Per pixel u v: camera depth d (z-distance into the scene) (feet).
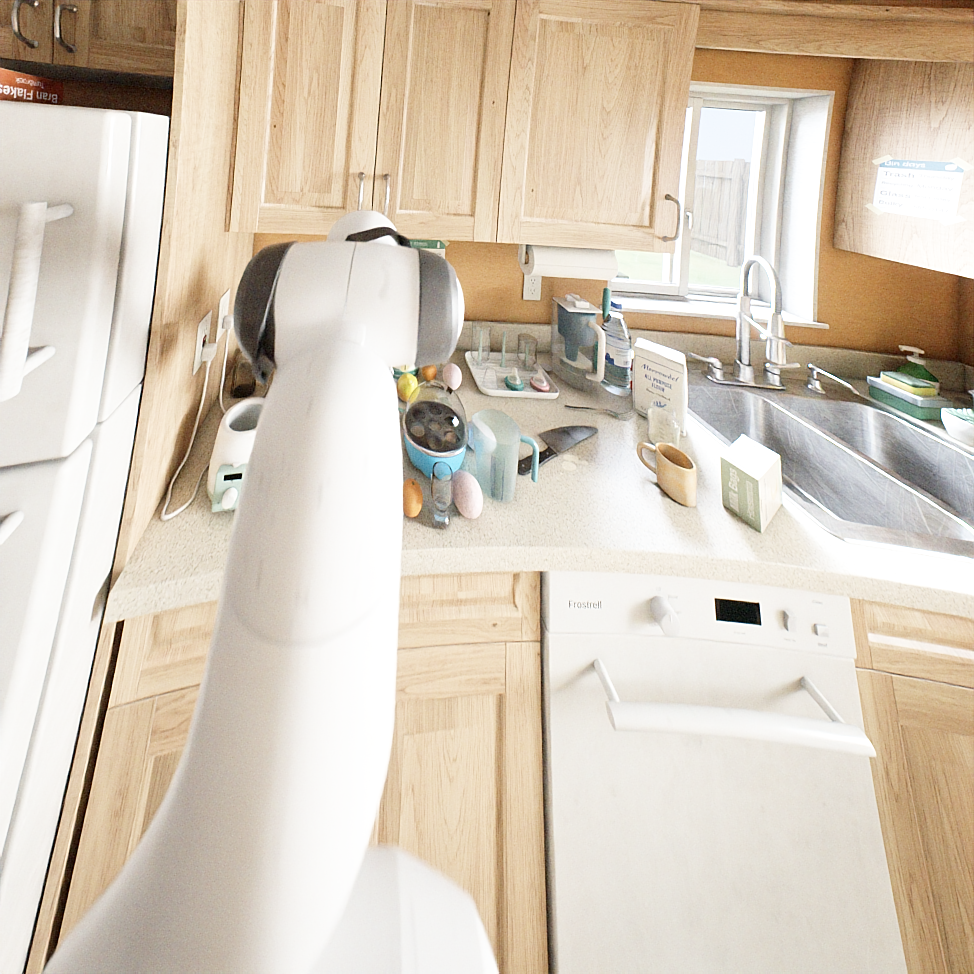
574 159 3.581
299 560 0.688
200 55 2.451
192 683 2.357
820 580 2.714
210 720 0.699
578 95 3.569
